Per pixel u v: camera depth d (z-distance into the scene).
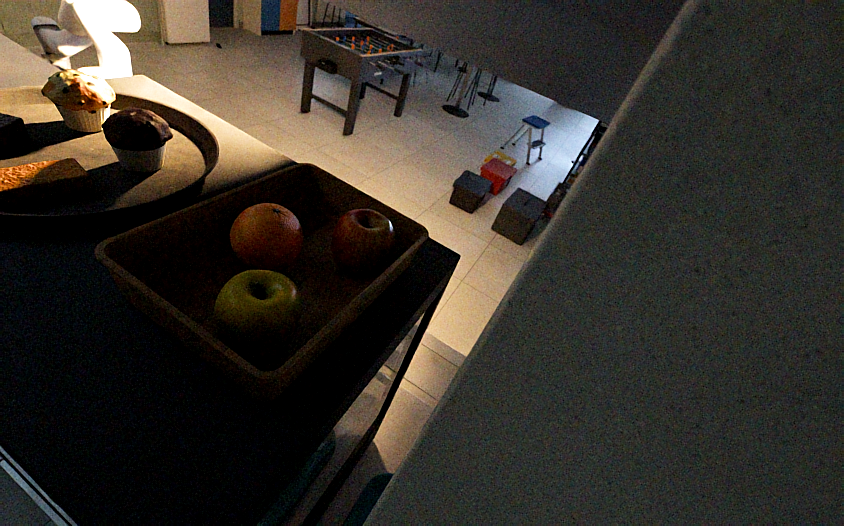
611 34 0.429
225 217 0.442
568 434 0.152
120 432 0.284
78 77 0.505
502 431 0.166
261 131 3.845
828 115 0.090
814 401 0.112
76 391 0.296
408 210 3.478
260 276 0.346
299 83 5.122
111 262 0.322
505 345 0.150
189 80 4.279
